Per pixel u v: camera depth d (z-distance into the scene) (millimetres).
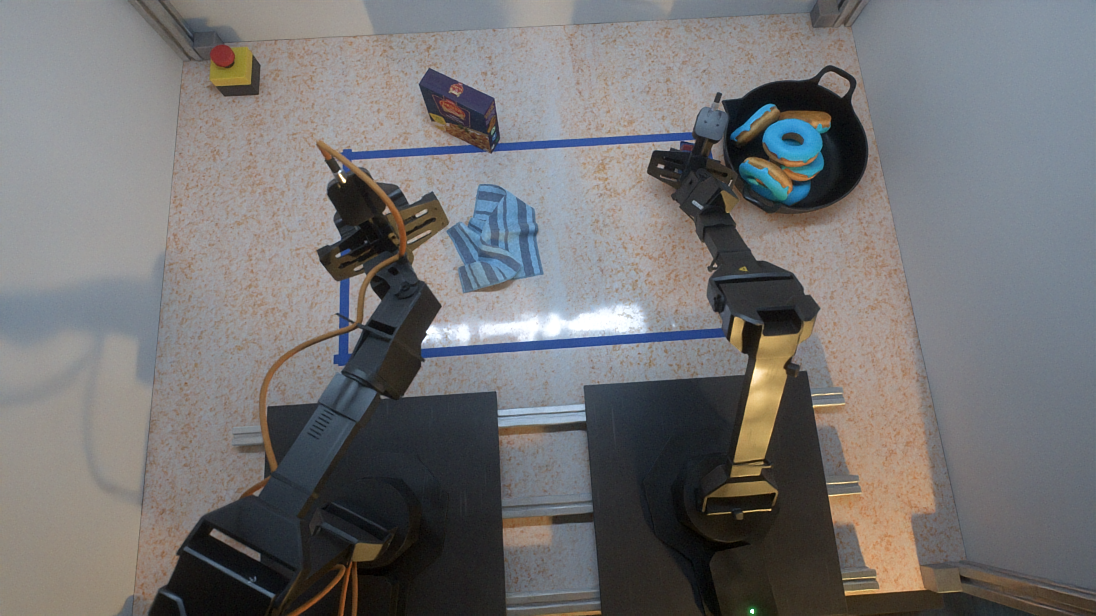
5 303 736
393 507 848
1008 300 832
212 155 1107
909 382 1016
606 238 1074
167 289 1045
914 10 991
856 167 1060
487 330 1032
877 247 1074
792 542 919
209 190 1090
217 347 1021
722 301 663
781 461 948
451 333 1030
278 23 1125
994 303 858
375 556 760
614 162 1110
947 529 960
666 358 1023
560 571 940
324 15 1113
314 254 1062
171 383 1006
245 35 1149
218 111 1129
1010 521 854
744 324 635
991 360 870
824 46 1173
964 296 917
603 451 949
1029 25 769
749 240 1075
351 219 590
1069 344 740
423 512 916
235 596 481
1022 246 802
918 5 981
